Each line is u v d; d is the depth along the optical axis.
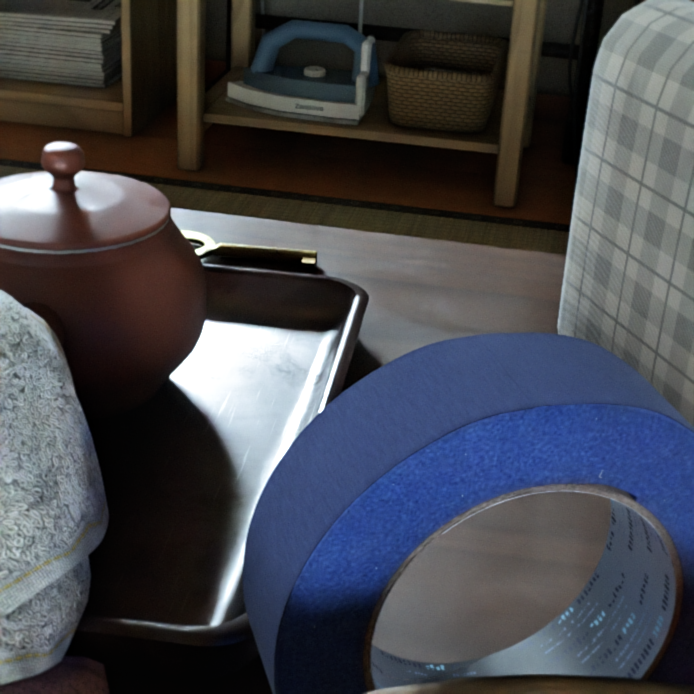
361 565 0.295
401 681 0.346
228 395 0.525
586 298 0.572
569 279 0.584
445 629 0.413
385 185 2.060
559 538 0.461
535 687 0.258
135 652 0.374
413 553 0.298
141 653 0.374
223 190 2.001
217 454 0.485
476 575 0.439
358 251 0.685
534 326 0.615
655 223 0.517
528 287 0.655
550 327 0.615
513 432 0.290
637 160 0.524
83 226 0.475
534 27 1.879
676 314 0.511
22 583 0.344
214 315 0.591
